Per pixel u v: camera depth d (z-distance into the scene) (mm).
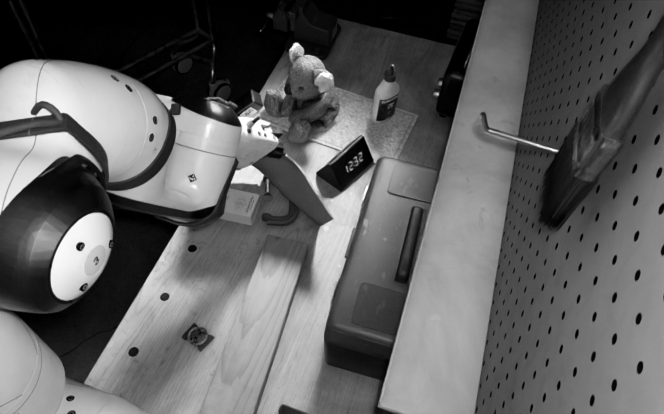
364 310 891
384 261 951
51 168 391
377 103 1342
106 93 466
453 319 623
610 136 312
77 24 2976
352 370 1001
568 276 388
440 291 644
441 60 1575
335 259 1155
